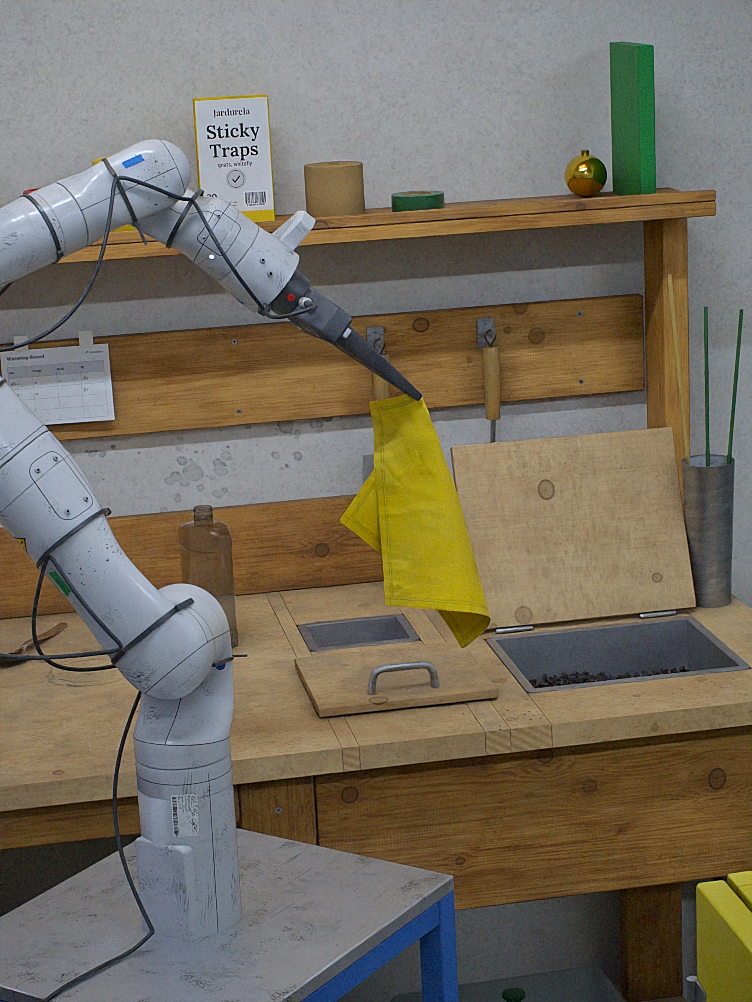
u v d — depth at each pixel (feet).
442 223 9.350
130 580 6.484
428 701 8.548
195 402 9.935
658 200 9.506
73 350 9.766
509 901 8.588
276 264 7.132
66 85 9.570
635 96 9.518
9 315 9.761
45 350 9.743
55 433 9.848
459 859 8.504
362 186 9.516
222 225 7.061
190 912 6.723
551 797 8.515
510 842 8.528
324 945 6.673
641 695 8.576
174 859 6.696
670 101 10.099
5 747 8.357
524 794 8.490
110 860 7.389
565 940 11.034
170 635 6.481
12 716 8.701
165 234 7.143
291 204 9.881
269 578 10.201
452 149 9.960
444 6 9.798
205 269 7.155
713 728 8.445
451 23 9.823
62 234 6.807
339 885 7.098
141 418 9.906
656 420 10.206
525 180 10.059
